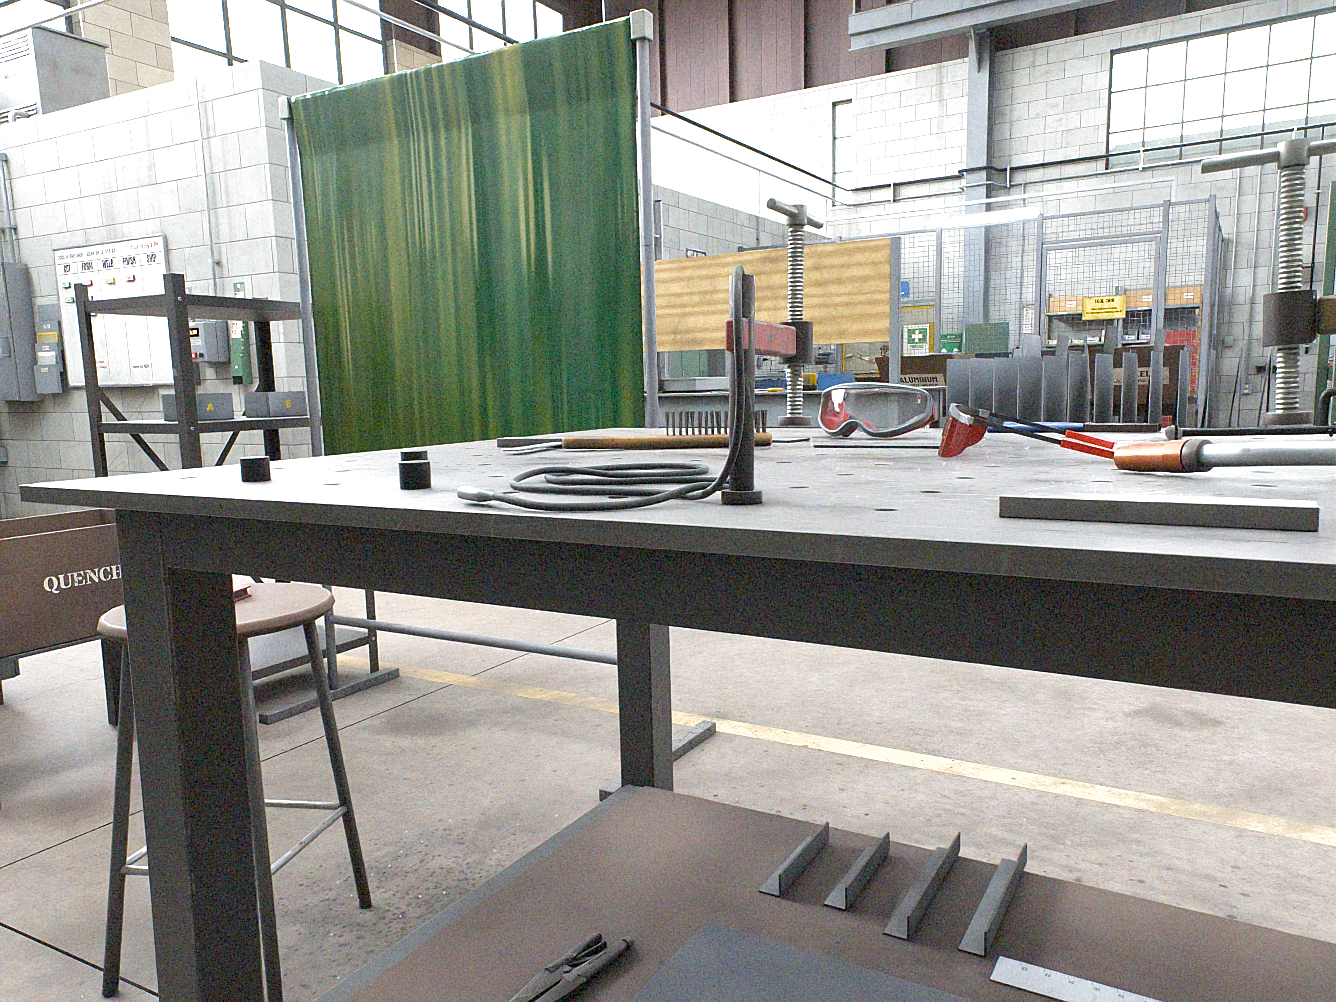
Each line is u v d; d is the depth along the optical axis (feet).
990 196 41.594
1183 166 38.036
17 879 6.411
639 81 7.208
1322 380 12.715
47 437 23.592
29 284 23.107
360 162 8.753
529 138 7.798
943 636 1.784
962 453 3.316
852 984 3.694
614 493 2.335
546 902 4.347
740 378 1.996
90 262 21.754
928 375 25.019
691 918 4.188
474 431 8.465
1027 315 41.458
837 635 1.889
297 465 3.538
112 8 28.445
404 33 38.499
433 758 8.187
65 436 23.212
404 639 12.057
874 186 43.780
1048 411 13.247
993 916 3.960
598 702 9.480
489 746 8.418
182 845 3.092
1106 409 13.601
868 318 13.421
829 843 4.822
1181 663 1.594
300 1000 5.038
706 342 14.718
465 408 8.487
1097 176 39.536
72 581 7.795
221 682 3.148
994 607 1.731
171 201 20.185
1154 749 8.022
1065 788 7.303
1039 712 8.927
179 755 3.045
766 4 46.007
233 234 19.376
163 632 3.005
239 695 3.207
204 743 3.108
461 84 8.032
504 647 8.580
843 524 1.803
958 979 3.738
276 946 4.982
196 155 19.614
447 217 8.329
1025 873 4.504
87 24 27.873
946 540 1.608
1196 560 1.429
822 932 4.062
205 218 19.730
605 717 9.058
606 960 3.835
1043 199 40.624
